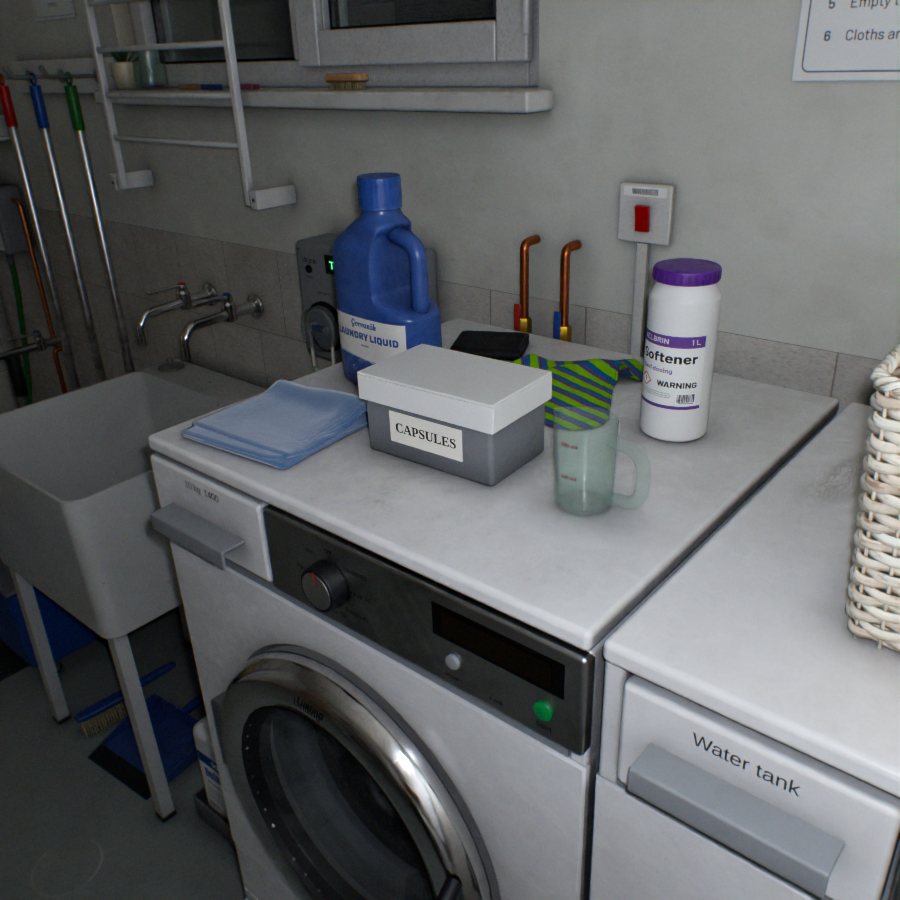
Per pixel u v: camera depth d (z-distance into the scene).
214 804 1.900
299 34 1.610
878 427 0.581
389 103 1.406
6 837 1.913
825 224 1.093
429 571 0.785
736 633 0.673
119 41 1.967
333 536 0.875
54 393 2.934
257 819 1.167
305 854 1.157
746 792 0.623
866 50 0.992
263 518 0.952
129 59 1.932
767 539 0.797
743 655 0.649
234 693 1.063
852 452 0.956
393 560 0.817
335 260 1.143
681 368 0.950
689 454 0.966
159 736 2.176
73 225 2.414
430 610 0.799
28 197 2.316
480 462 0.905
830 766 0.585
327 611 0.881
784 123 1.082
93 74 2.020
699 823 0.619
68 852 1.871
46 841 1.899
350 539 0.852
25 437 1.996
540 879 0.849
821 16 1.010
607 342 1.375
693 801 0.618
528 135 1.335
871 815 0.561
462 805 0.911
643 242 1.258
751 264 1.175
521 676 0.744
